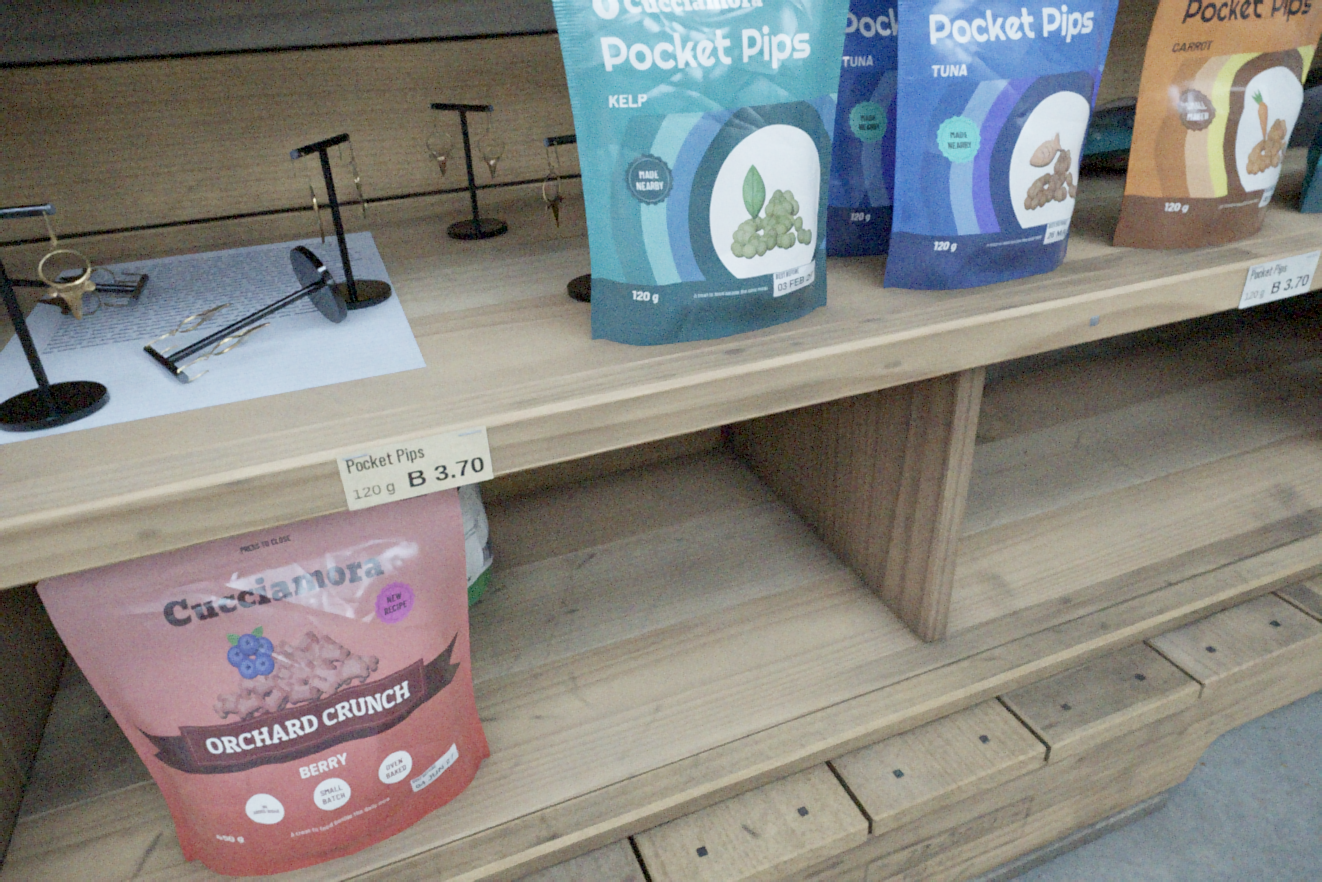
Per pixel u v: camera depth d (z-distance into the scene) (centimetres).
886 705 59.2
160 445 36.5
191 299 53.9
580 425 39.2
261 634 44.7
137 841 52.1
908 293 49.7
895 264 50.1
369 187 68.4
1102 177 73.9
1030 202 48.2
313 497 35.8
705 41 38.5
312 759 46.5
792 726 57.9
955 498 58.5
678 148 39.6
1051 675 63.9
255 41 61.5
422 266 58.4
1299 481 82.1
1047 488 82.7
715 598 70.1
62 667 66.2
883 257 56.1
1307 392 98.4
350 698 46.8
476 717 54.8
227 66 61.5
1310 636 66.5
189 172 63.4
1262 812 68.6
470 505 68.5
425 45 65.7
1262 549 73.2
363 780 48.0
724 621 67.6
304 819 47.5
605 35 38.0
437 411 38.3
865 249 56.0
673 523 80.0
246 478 34.4
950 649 63.9
